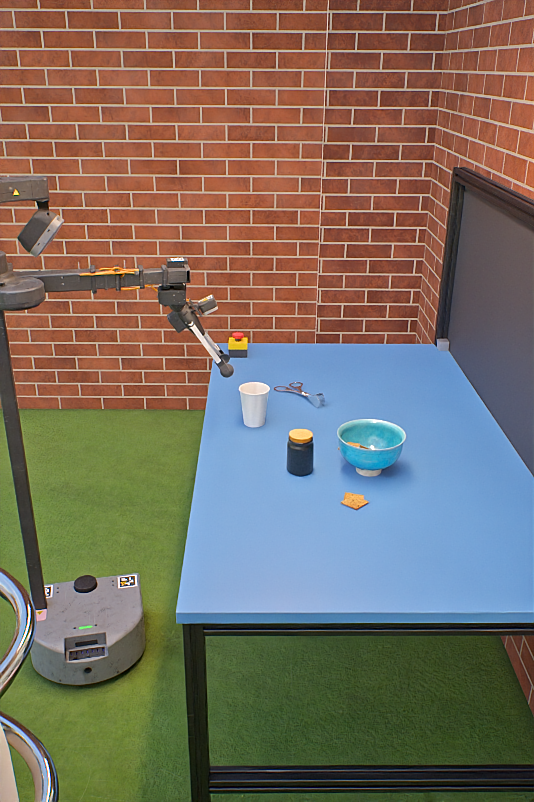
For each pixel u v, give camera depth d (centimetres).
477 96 265.0
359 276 356.9
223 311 367.8
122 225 350.0
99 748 196.6
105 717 205.9
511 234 207.4
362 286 359.0
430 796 184.3
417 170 336.4
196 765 161.4
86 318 369.2
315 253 355.7
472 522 171.1
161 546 279.1
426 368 258.2
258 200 345.3
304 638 234.8
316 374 252.5
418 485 186.1
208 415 222.4
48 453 345.1
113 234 351.7
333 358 266.4
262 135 333.3
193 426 371.9
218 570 154.2
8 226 350.1
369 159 334.3
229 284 362.0
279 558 158.1
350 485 185.8
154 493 313.6
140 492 314.2
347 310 364.0
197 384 384.2
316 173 340.2
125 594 229.3
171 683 217.4
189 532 166.7
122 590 231.0
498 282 218.4
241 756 194.6
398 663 225.3
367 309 363.8
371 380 248.0
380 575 153.1
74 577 261.9
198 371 381.2
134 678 219.0
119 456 343.0
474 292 242.3
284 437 209.6
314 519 171.8
